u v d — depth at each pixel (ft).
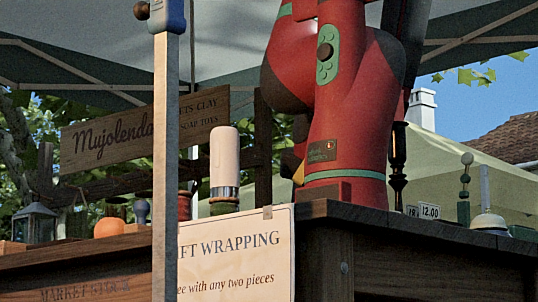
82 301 7.689
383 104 7.350
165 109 5.998
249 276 6.574
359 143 7.231
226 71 20.050
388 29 8.588
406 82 8.571
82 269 7.735
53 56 18.613
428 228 6.910
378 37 7.602
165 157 5.948
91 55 19.137
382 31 7.698
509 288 7.739
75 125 19.648
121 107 19.466
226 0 18.287
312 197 7.213
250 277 6.568
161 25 6.064
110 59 19.352
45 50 18.522
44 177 20.035
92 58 19.144
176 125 6.028
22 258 7.810
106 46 18.977
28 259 7.771
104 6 18.010
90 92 19.042
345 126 7.258
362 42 7.488
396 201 8.167
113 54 19.234
